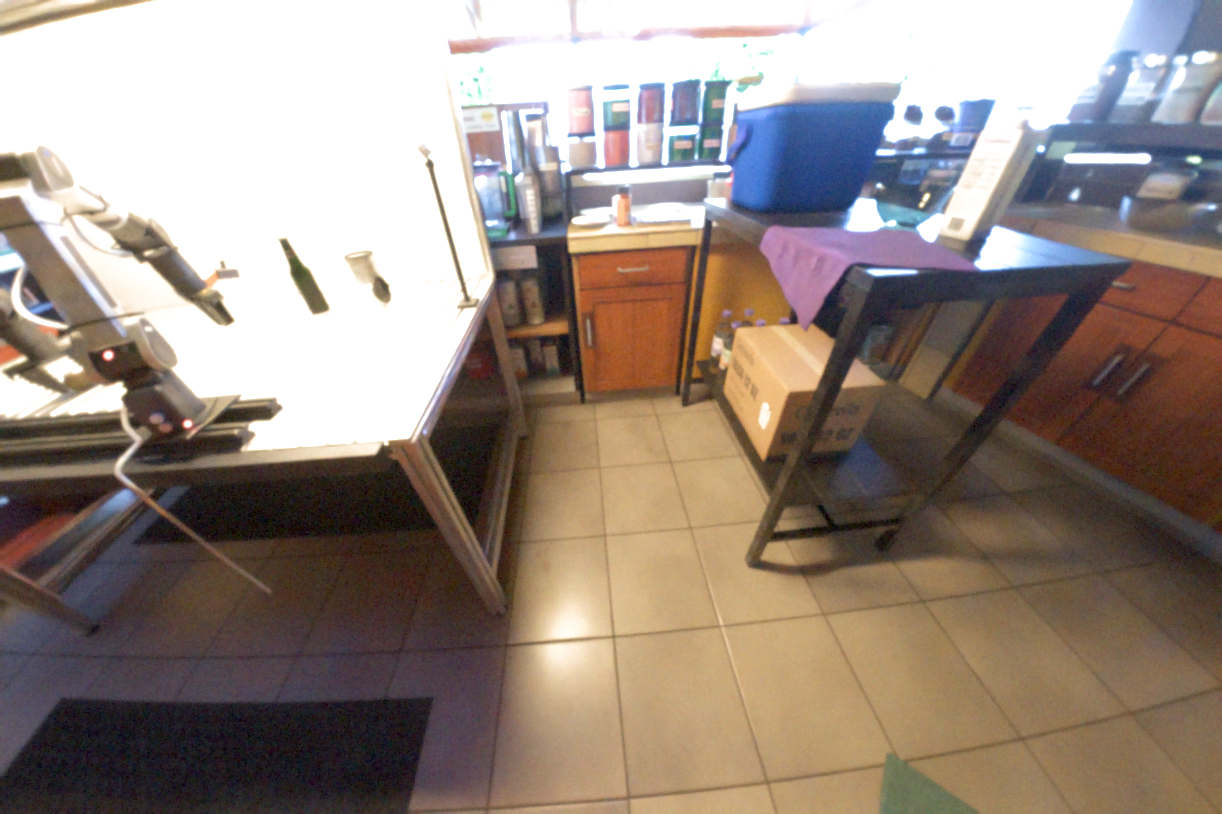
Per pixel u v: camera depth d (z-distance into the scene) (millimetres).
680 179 1803
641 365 1755
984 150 632
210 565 1219
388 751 807
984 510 1249
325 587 1147
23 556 1111
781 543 1204
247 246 1138
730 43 10707
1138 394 1115
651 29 3132
